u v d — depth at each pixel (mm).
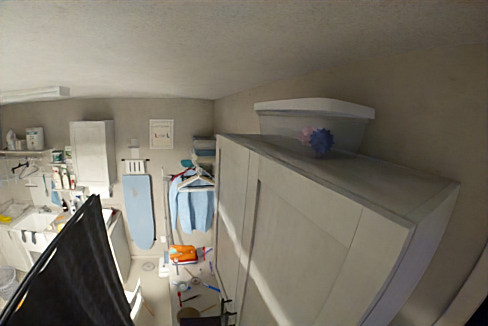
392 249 120
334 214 201
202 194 2036
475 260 130
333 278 193
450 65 202
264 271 384
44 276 288
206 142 1738
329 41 371
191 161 2265
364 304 132
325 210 216
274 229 354
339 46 386
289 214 308
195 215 2096
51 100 1784
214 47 502
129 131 2176
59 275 351
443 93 230
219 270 830
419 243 131
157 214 2463
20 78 571
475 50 140
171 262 1508
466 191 183
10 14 156
